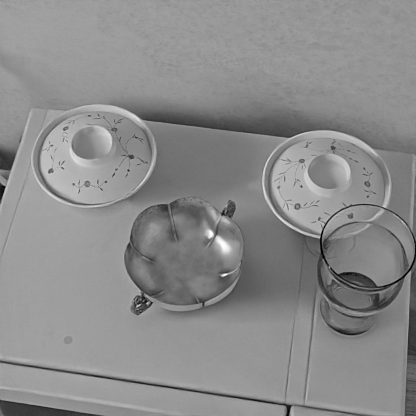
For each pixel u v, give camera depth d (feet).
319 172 3.166
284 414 2.962
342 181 3.145
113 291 3.198
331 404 2.970
